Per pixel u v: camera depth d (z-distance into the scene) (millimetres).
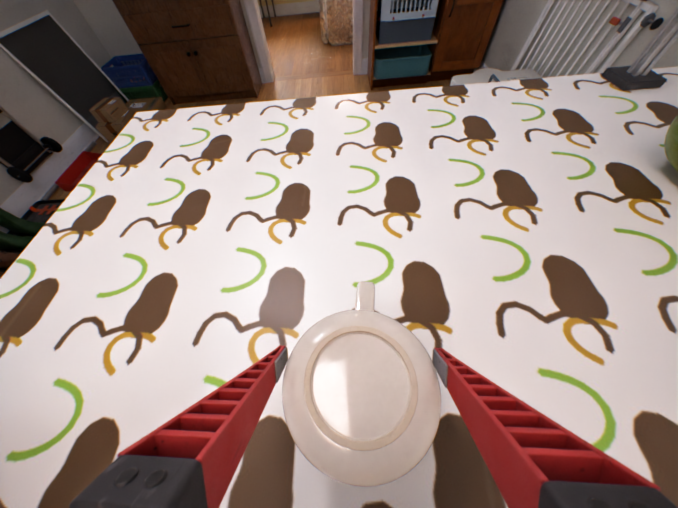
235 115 450
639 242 249
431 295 235
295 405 117
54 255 297
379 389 119
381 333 131
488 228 272
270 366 120
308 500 163
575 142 340
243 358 216
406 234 276
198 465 66
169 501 56
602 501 53
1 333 246
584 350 200
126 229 312
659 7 1019
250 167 363
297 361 128
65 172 1879
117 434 192
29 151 1758
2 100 1665
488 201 293
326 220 296
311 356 127
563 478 66
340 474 105
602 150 327
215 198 331
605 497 54
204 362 216
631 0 1090
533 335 209
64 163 2008
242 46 2143
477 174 320
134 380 212
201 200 331
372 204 304
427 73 2267
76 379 216
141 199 341
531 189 299
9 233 1638
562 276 235
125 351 227
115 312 249
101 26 2283
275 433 185
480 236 267
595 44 1277
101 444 189
